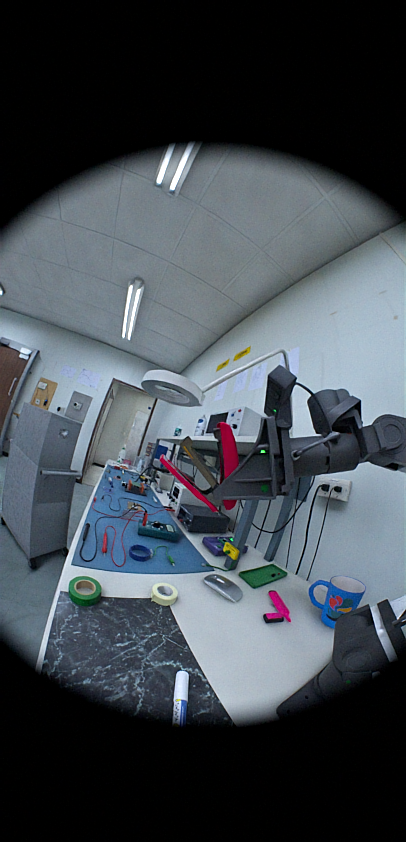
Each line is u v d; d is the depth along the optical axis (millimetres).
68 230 640
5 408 1715
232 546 455
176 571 371
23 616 296
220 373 1703
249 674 110
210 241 847
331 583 247
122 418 4905
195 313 1735
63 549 897
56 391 2341
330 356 667
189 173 355
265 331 1224
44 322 2063
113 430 4767
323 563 430
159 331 2202
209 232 771
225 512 983
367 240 439
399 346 374
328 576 391
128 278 1291
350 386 555
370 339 486
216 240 831
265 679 99
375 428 149
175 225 731
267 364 1088
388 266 367
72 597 161
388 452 140
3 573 415
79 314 1907
